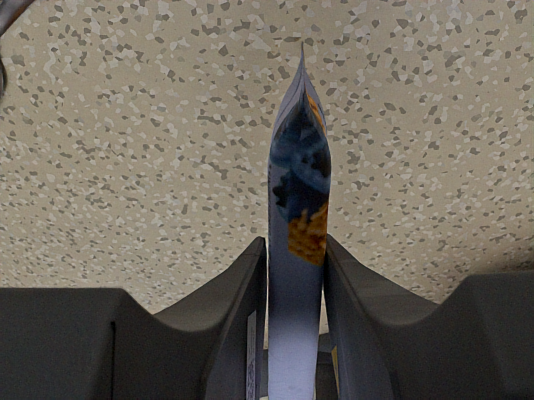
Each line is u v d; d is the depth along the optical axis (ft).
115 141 0.731
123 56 0.619
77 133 0.722
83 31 0.592
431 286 0.982
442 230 0.848
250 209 0.832
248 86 0.647
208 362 0.206
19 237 0.933
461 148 0.706
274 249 0.389
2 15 0.567
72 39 0.601
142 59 0.622
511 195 0.773
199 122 0.697
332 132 0.699
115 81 0.649
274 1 0.555
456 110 0.656
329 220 0.843
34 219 0.886
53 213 0.869
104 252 0.951
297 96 0.353
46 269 1.014
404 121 0.676
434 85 0.628
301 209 0.365
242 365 0.296
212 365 0.203
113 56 0.619
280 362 0.447
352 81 0.633
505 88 0.622
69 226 0.895
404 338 0.173
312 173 0.353
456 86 0.626
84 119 0.701
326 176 0.356
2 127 0.717
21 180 0.807
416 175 0.752
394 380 0.186
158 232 0.893
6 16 0.568
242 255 0.395
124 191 0.814
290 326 0.425
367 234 0.866
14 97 0.673
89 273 1.013
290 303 0.410
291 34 0.587
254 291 0.362
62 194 0.828
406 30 0.572
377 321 0.222
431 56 0.596
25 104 0.683
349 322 0.297
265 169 0.760
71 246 0.943
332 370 1.138
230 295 0.293
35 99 0.675
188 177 0.782
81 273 1.015
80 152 0.751
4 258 0.995
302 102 0.302
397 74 0.620
